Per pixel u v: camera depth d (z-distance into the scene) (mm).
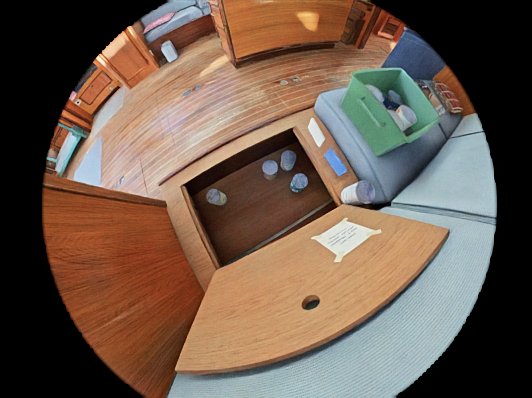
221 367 136
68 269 100
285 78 939
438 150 423
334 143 546
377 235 261
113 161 932
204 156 556
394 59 337
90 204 204
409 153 409
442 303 85
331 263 269
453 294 79
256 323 208
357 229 324
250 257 484
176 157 901
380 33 966
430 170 344
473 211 127
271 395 101
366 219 339
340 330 137
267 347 155
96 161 947
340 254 278
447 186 226
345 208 471
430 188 281
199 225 548
